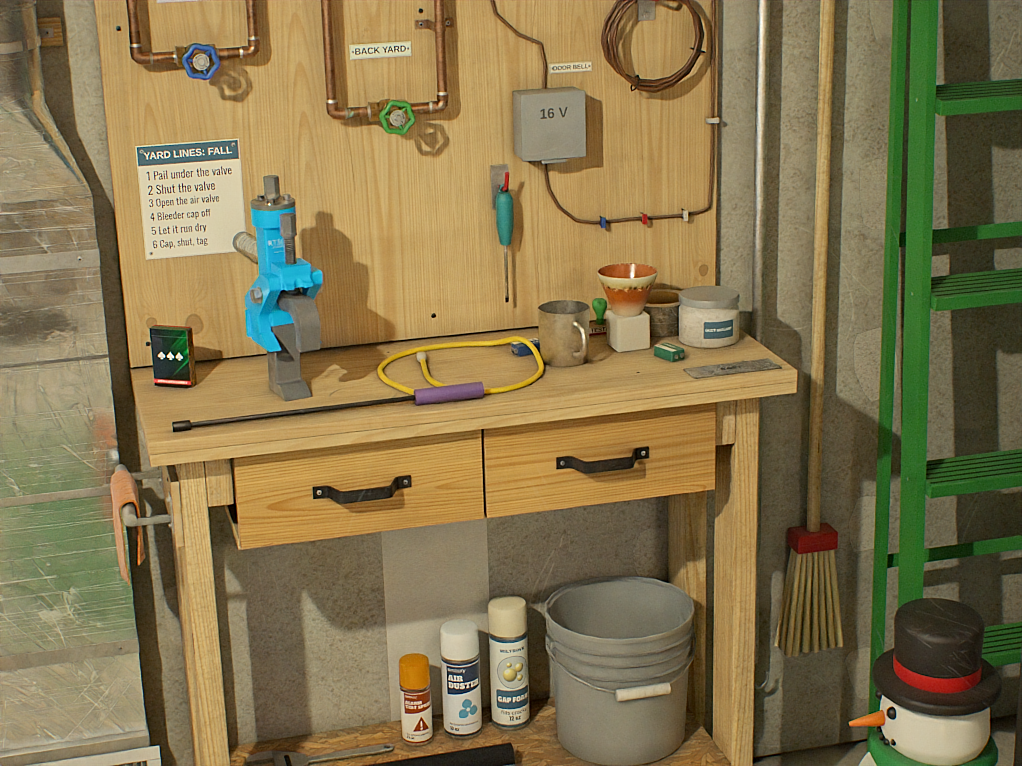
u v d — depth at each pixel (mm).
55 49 2678
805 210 3069
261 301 2626
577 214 2947
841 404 3200
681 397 2713
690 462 2783
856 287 3138
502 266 2940
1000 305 3223
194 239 2796
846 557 3298
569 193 2932
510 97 2859
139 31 2643
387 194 2855
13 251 2662
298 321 2581
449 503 2699
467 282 2933
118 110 2710
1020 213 3178
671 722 2999
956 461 3077
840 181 3070
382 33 2777
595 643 2917
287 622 3050
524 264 2949
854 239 3110
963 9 3034
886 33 3010
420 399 2630
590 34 2862
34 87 2557
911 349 2996
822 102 2973
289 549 3012
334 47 2764
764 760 3389
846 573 3308
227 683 3055
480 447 2685
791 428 3188
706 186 2990
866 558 3310
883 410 3120
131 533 2932
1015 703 3496
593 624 3140
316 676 3094
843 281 3128
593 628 3142
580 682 2960
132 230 2769
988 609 3414
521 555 3126
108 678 2903
